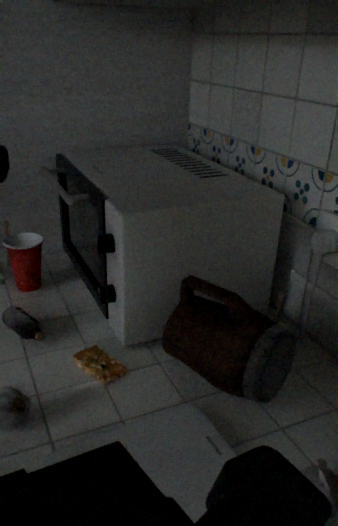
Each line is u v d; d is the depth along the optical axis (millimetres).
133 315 767
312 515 221
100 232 793
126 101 1091
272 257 841
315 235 747
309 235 819
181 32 1078
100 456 149
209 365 665
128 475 145
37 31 957
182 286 716
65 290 994
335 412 685
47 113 1031
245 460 240
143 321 781
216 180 862
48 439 626
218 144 1050
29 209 1102
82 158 991
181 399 702
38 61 981
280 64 817
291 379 749
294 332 860
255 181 862
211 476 558
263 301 878
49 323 878
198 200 753
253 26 870
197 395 710
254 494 220
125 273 727
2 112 993
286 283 901
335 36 696
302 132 794
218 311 701
